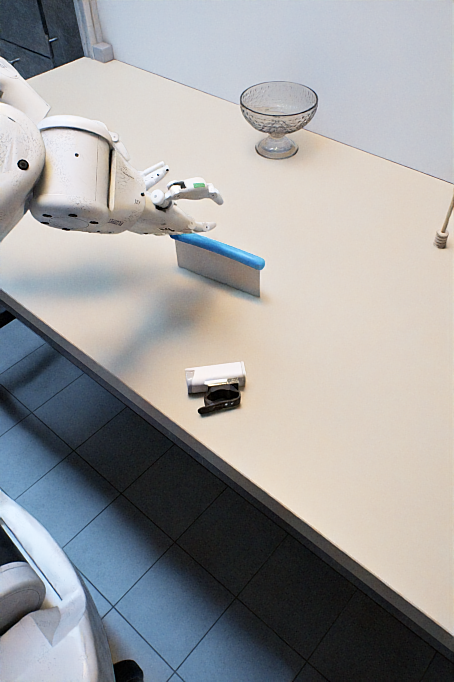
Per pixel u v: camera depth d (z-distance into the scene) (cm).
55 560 103.1
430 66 94.4
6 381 173.7
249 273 81.8
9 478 150.9
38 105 68.3
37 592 92.6
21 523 108.1
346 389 72.2
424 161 105.1
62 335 80.0
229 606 127.4
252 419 69.4
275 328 79.8
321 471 64.3
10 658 87.2
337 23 101.0
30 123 50.8
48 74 142.1
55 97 132.9
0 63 67.2
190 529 140.0
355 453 65.8
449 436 67.1
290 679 117.4
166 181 106.8
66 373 175.3
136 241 94.3
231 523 140.8
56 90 135.5
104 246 93.6
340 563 60.3
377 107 105.2
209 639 122.9
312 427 68.4
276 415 69.7
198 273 88.2
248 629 124.1
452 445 66.2
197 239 82.1
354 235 94.0
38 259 91.7
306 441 67.1
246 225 96.7
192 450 73.9
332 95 110.2
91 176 54.0
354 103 108.0
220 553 135.7
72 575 101.2
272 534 138.6
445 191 102.2
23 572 90.5
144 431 160.0
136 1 130.8
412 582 55.7
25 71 204.9
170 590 130.1
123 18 136.9
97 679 86.5
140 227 68.5
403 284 85.5
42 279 88.3
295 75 113.3
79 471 151.8
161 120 123.7
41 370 176.4
